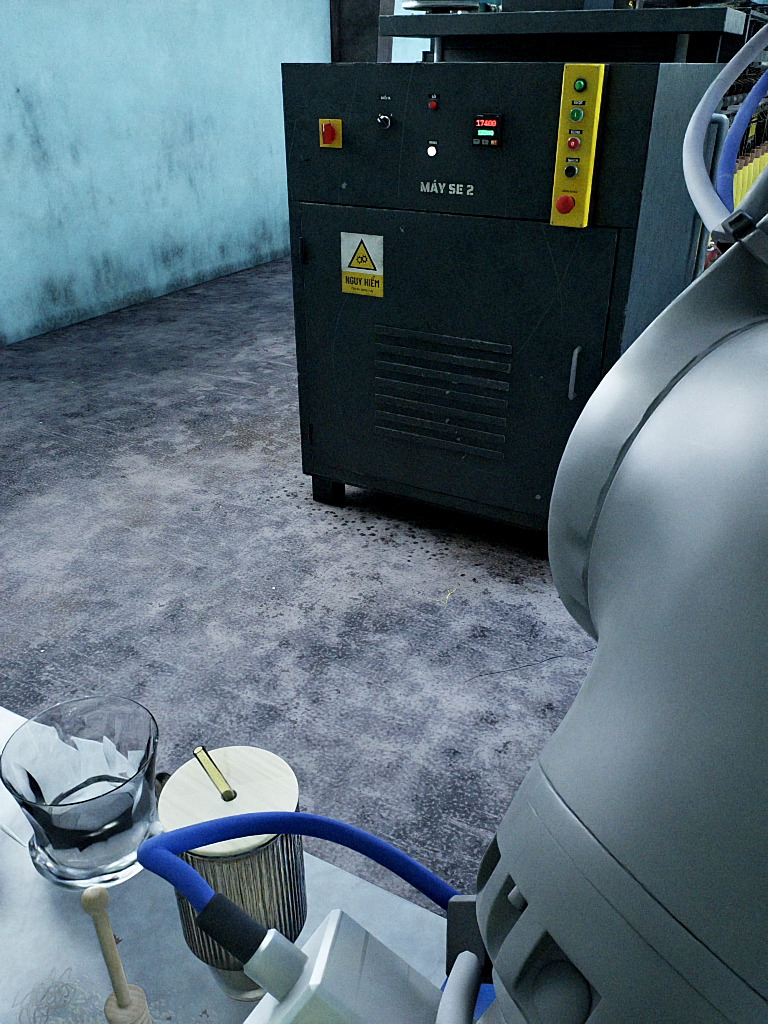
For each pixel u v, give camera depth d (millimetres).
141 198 4782
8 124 3945
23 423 3303
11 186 4036
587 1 2265
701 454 169
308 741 1756
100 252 4611
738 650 148
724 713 146
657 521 175
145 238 4880
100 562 2385
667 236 2182
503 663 1983
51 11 4004
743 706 144
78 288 4535
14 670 1961
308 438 2575
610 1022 143
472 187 2007
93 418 3348
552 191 1922
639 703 163
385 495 2751
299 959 186
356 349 2360
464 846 1520
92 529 2553
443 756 1718
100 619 2141
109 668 1968
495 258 2050
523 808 179
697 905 140
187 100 4918
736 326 200
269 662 1988
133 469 2929
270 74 5516
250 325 4524
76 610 2176
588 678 189
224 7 5005
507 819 187
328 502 2691
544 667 1970
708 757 146
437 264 2131
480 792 1633
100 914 376
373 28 5926
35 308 4321
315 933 203
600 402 206
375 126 2059
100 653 2018
